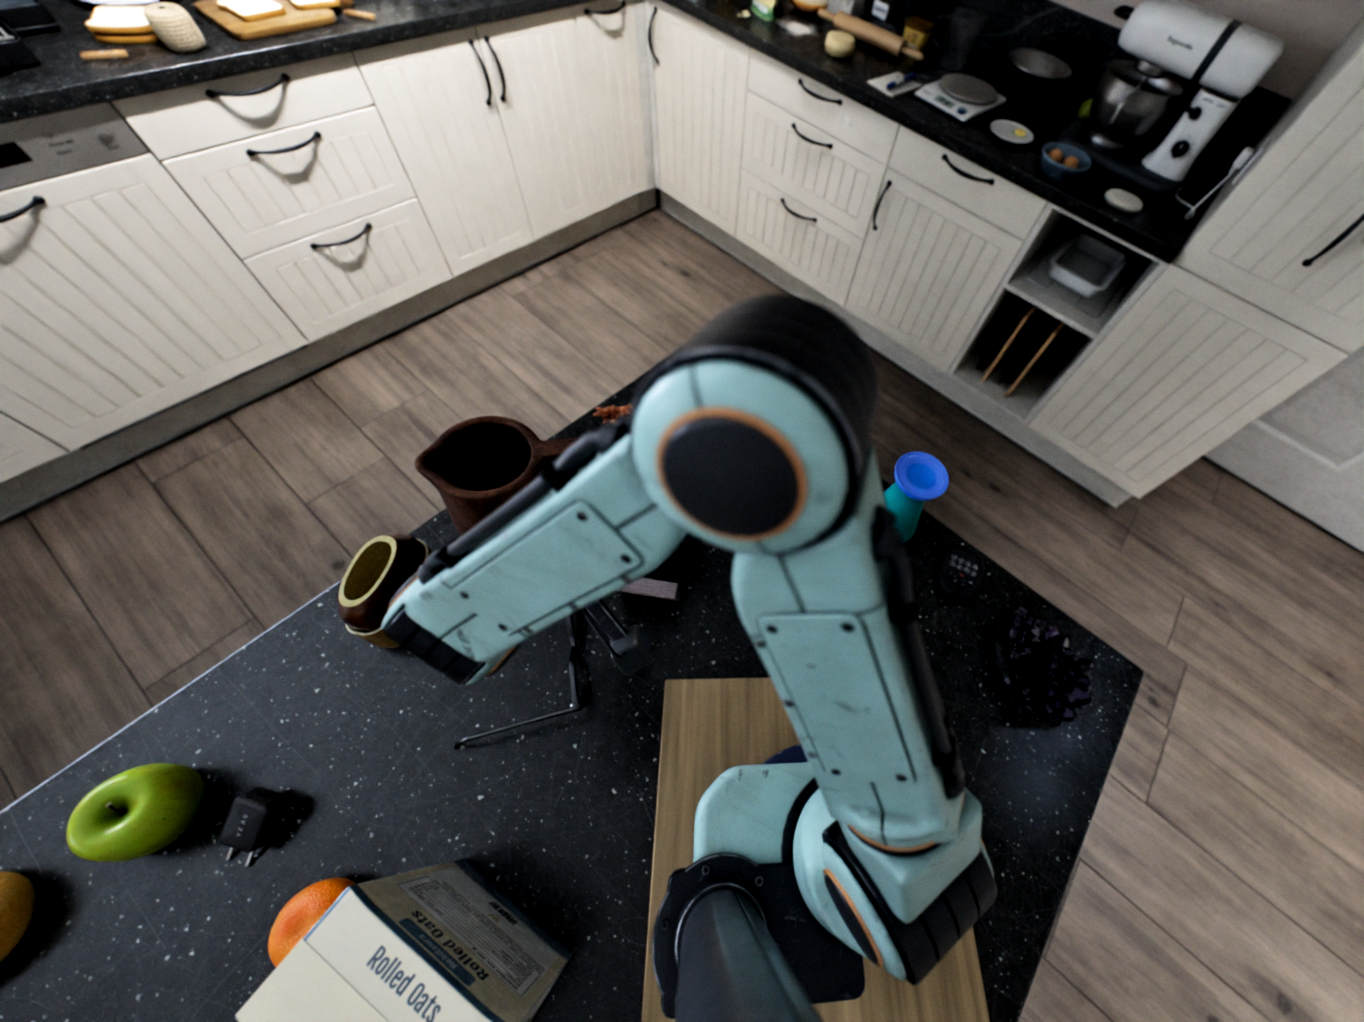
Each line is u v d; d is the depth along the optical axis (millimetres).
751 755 579
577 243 2392
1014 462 2066
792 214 1996
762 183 2049
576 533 189
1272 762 1579
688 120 2090
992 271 1683
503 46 1632
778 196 2038
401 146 1582
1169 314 1443
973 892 276
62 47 1129
